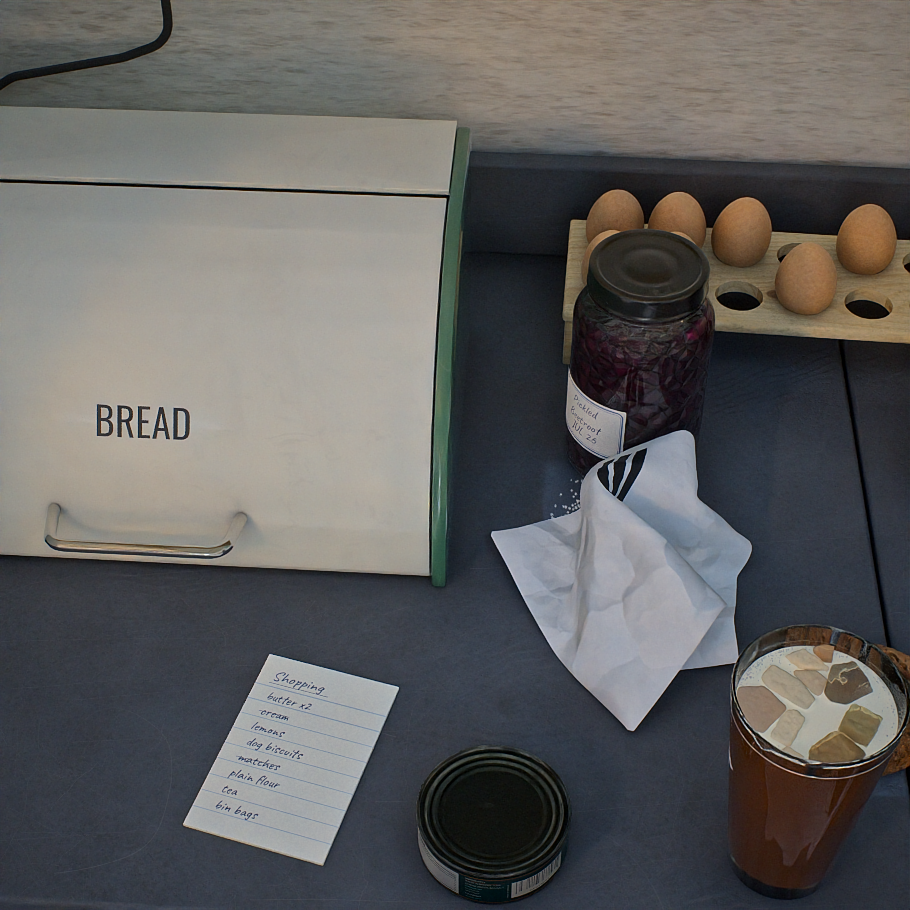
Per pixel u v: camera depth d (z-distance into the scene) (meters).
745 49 1.203
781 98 1.229
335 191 1.164
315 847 0.919
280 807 0.938
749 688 0.830
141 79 1.254
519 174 1.261
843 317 1.177
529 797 0.911
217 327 1.019
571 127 1.259
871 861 0.915
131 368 1.018
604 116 1.250
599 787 0.951
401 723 0.984
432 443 1.026
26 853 0.919
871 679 0.837
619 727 0.982
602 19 1.194
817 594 1.057
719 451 1.153
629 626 0.987
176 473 1.028
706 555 1.057
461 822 0.900
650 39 1.202
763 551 1.084
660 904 0.896
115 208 1.057
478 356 1.226
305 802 0.941
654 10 1.186
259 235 1.041
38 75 1.219
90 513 1.045
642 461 1.038
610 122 1.254
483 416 1.178
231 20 1.214
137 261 1.033
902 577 1.068
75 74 1.254
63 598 1.055
